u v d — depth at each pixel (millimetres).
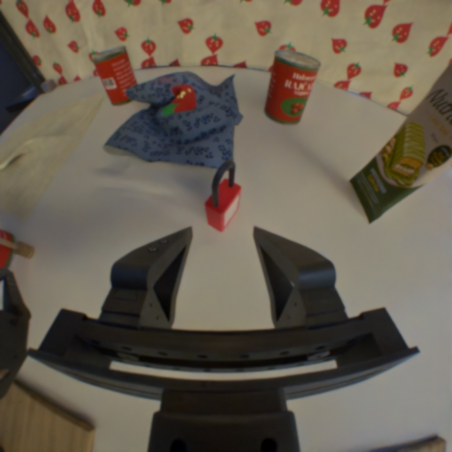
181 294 178
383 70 297
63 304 166
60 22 255
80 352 53
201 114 218
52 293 169
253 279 185
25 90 630
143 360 68
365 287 179
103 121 299
